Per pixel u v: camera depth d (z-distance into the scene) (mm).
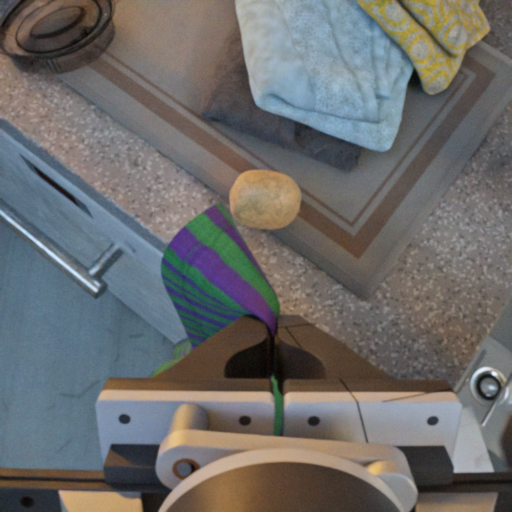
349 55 406
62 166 432
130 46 462
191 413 130
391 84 416
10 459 1198
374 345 396
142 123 440
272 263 411
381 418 135
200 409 132
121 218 442
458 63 457
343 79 390
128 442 138
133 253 555
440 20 406
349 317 401
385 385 140
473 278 415
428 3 397
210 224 219
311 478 103
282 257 413
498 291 413
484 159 448
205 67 459
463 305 408
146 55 460
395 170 438
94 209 524
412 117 454
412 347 396
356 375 163
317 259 410
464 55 477
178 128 440
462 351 397
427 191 434
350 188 431
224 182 426
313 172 434
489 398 1261
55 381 1255
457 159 444
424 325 402
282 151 438
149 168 430
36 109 442
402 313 404
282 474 103
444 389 139
